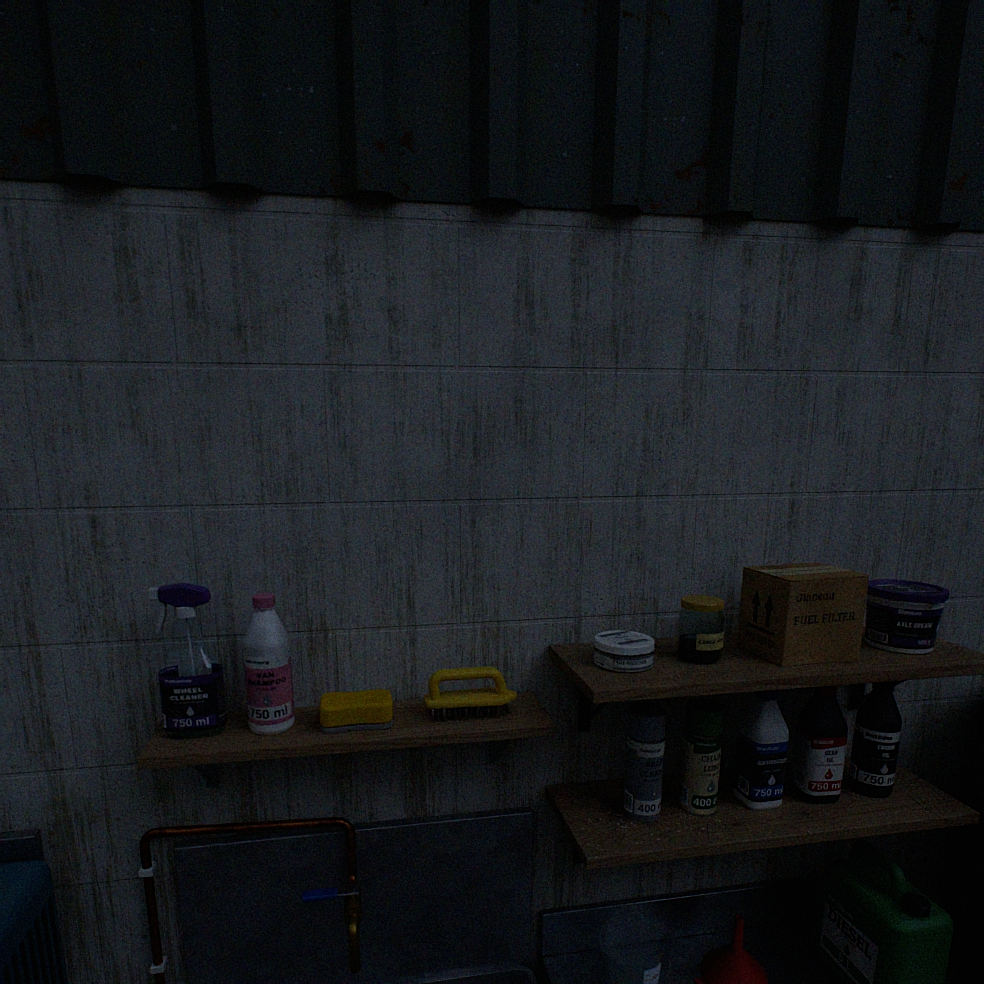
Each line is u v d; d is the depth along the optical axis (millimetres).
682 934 1427
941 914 1191
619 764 1337
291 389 1087
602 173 1082
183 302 1034
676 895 1411
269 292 1052
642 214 1125
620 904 1386
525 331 1132
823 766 1222
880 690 1240
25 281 993
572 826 1175
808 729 1228
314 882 1243
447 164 1055
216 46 943
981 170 1208
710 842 1128
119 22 944
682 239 1145
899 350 1257
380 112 995
